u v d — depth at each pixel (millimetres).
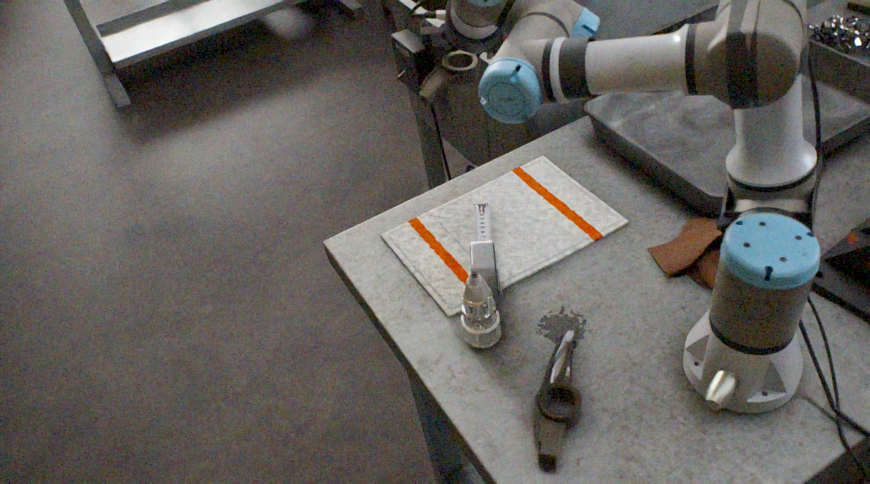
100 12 4064
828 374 826
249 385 2043
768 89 594
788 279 680
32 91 3481
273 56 3438
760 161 751
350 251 1073
